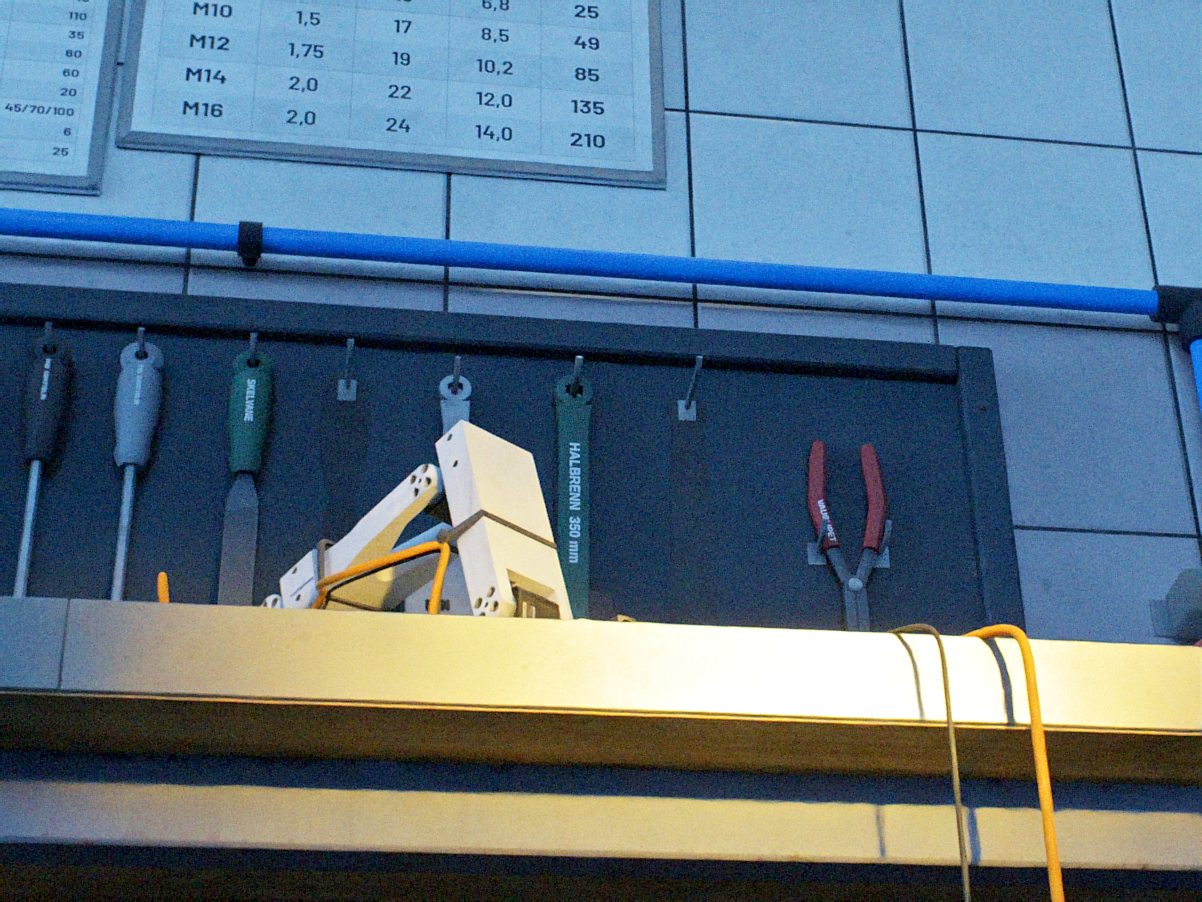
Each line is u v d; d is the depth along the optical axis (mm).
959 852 1028
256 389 1815
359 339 1885
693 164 2077
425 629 980
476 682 972
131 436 1777
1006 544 1891
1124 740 1026
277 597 1415
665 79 2123
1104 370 2042
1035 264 2090
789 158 2101
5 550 1740
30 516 1734
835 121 2135
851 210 2083
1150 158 2183
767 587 1845
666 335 1937
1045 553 1930
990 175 2135
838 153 2115
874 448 1918
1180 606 1888
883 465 1927
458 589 1772
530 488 1362
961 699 1010
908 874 1032
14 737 964
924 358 1974
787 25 2186
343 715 965
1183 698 1032
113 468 1792
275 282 1929
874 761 1029
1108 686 1028
